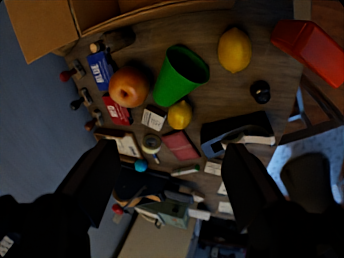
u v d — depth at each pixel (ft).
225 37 0.572
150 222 2.551
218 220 8.815
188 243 2.138
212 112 1.031
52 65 1.102
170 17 0.705
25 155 0.936
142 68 0.989
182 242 2.169
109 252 1.995
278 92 0.756
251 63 0.721
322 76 0.252
